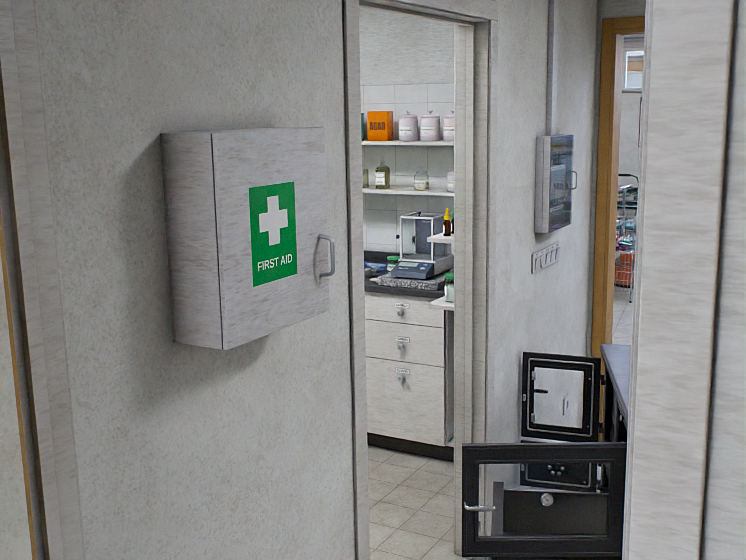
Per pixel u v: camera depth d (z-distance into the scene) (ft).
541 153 11.871
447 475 14.110
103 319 5.267
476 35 10.177
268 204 5.866
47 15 4.732
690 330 2.593
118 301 5.363
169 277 5.742
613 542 8.868
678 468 2.686
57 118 4.847
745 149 2.467
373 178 16.511
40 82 4.357
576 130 13.499
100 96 5.104
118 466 5.478
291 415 7.155
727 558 2.702
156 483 5.798
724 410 2.626
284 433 7.086
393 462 14.663
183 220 5.593
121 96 5.247
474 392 11.038
